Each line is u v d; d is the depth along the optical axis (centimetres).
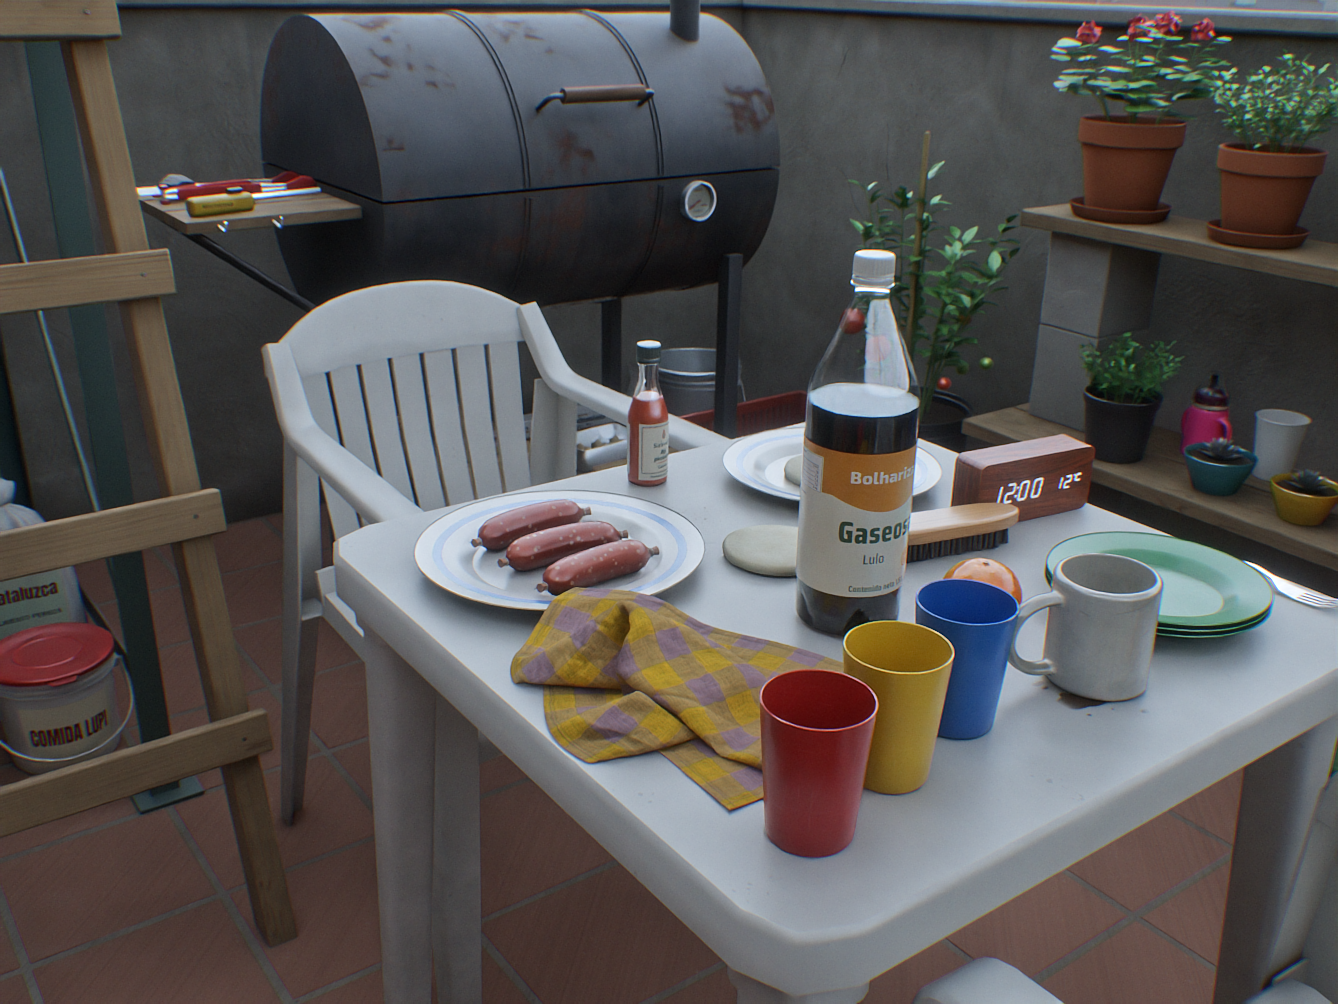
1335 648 108.2
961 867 80.8
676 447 171.8
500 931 178.8
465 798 148.4
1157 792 91.9
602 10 321.7
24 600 226.2
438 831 147.7
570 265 243.2
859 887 78.9
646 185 242.2
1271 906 120.9
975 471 127.7
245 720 167.2
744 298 371.9
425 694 129.3
